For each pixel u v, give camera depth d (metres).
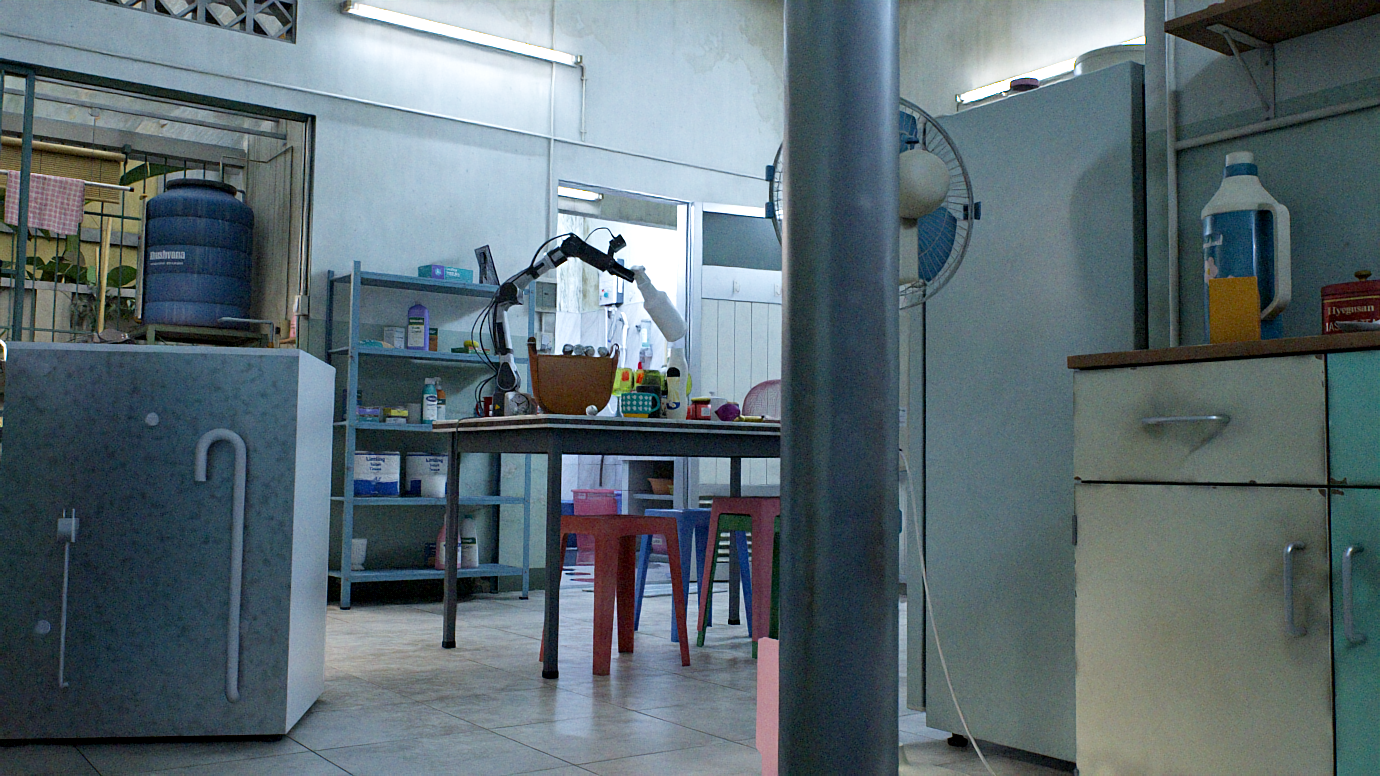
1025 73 6.177
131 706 2.569
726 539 6.634
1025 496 2.505
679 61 6.607
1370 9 1.938
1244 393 1.645
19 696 2.539
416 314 5.412
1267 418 1.617
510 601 5.436
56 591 2.563
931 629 2.696
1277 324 1.979
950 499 2.670
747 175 6.826
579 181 6.200
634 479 8.164
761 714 1.845
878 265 0.215
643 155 6.419
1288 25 2.011
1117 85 2.375
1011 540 2.528
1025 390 2.519
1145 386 1.769
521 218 5.994
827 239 0.215
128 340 6.527
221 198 7.803
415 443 5.615
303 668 2.807
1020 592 2.503
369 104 5.556
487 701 3.110
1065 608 2.411
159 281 7.673
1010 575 2.526
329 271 5.377
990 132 2.631
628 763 2.474
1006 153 2.592
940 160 2.169
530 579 5.926
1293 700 1.570
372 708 3.000
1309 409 1.572
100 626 2.571
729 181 6.768
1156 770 1.723
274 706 2.611
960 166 2.432
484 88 5.911
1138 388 1.778
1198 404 1.699
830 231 0.215
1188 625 1.694
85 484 2.586
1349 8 1.935
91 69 4.889
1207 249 2.030
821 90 0.217
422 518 5.617
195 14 5.172
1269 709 1.595
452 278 5.485
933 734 2.785
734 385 6.598
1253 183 2.012
